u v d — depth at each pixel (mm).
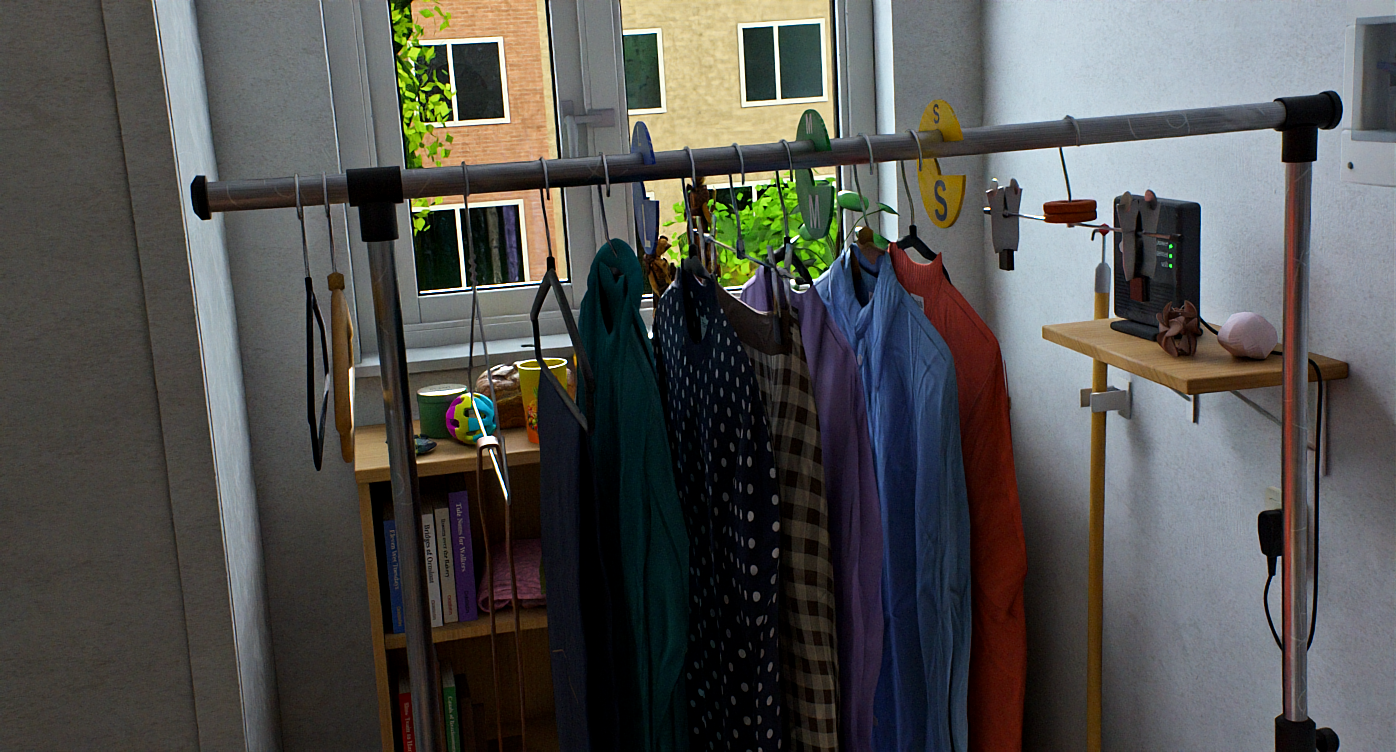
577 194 2865
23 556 2109
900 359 1327
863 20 2909
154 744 2192
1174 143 2223
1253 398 2090
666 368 1544
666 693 1235
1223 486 2186
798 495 1247
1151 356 1975
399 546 1363
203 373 2111
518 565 2627
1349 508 1914
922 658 1380
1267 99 1994
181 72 2228
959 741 1292
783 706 1327
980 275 2943
